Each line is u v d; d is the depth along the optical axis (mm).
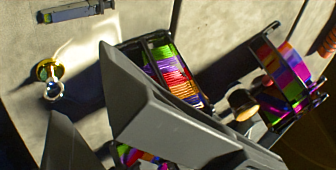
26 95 339
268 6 388
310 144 1322
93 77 363
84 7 266
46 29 280
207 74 463
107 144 515
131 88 105
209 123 145
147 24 332
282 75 411
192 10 341
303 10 429
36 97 350
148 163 98
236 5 363
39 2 252
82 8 266
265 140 859
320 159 1262
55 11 258
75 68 340
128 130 98
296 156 1434
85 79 360
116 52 157
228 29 395
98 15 294
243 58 468
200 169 122
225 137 114
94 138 482
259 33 431
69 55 319
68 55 318
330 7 451
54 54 310
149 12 319
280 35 458
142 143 104
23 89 330
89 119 433
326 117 1289
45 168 146
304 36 491
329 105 1335
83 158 171
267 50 443
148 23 331
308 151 1348
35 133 407
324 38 516
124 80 112
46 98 297
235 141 118
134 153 493
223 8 358
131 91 104
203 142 111
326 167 1214
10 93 325
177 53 319
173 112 99
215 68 458
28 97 344
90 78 362
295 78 375
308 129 1315
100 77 369
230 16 375
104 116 443
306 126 1326
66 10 260
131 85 106
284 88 393
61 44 303
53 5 262
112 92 116
